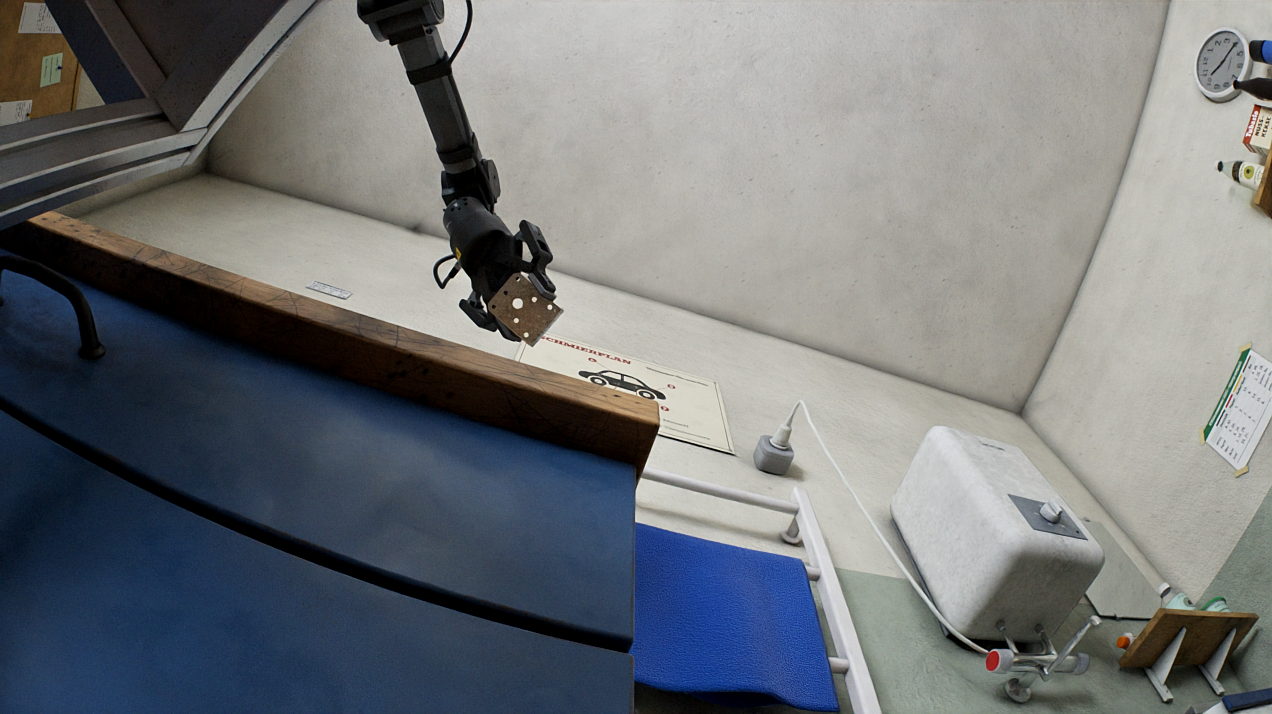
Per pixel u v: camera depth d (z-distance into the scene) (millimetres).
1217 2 1511
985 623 977
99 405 295
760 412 1685
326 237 1850
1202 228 1598
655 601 829
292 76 1948
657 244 2172
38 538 201
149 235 1464
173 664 191
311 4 367
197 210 1720
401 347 423
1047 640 947
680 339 1983
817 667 787
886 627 1025
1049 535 952
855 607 1059
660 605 827
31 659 153
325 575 269
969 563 1011
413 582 287
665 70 1971
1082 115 1976
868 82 1972
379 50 1931
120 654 181
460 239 816
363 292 1594
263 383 382
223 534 263
